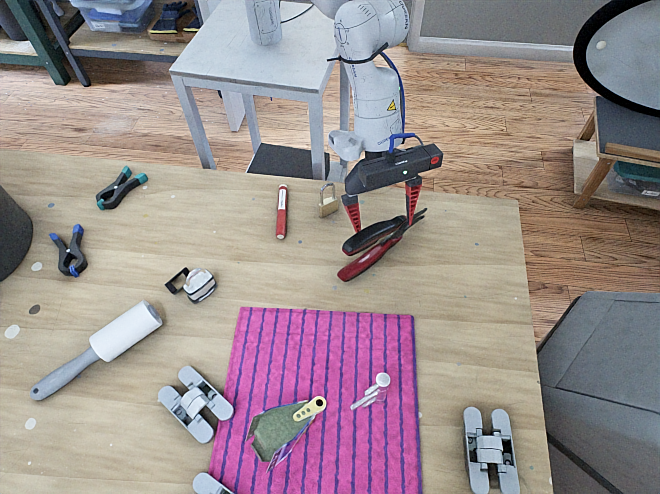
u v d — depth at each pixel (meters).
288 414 0.648
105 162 1.019
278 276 0.829
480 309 0.781
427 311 0.781
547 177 2.131
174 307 0.796
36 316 0.791
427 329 0.761
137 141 2.345
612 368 0.806
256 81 1.172
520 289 0.802
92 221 0.917
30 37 2.409
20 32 2.528
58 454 0.657
